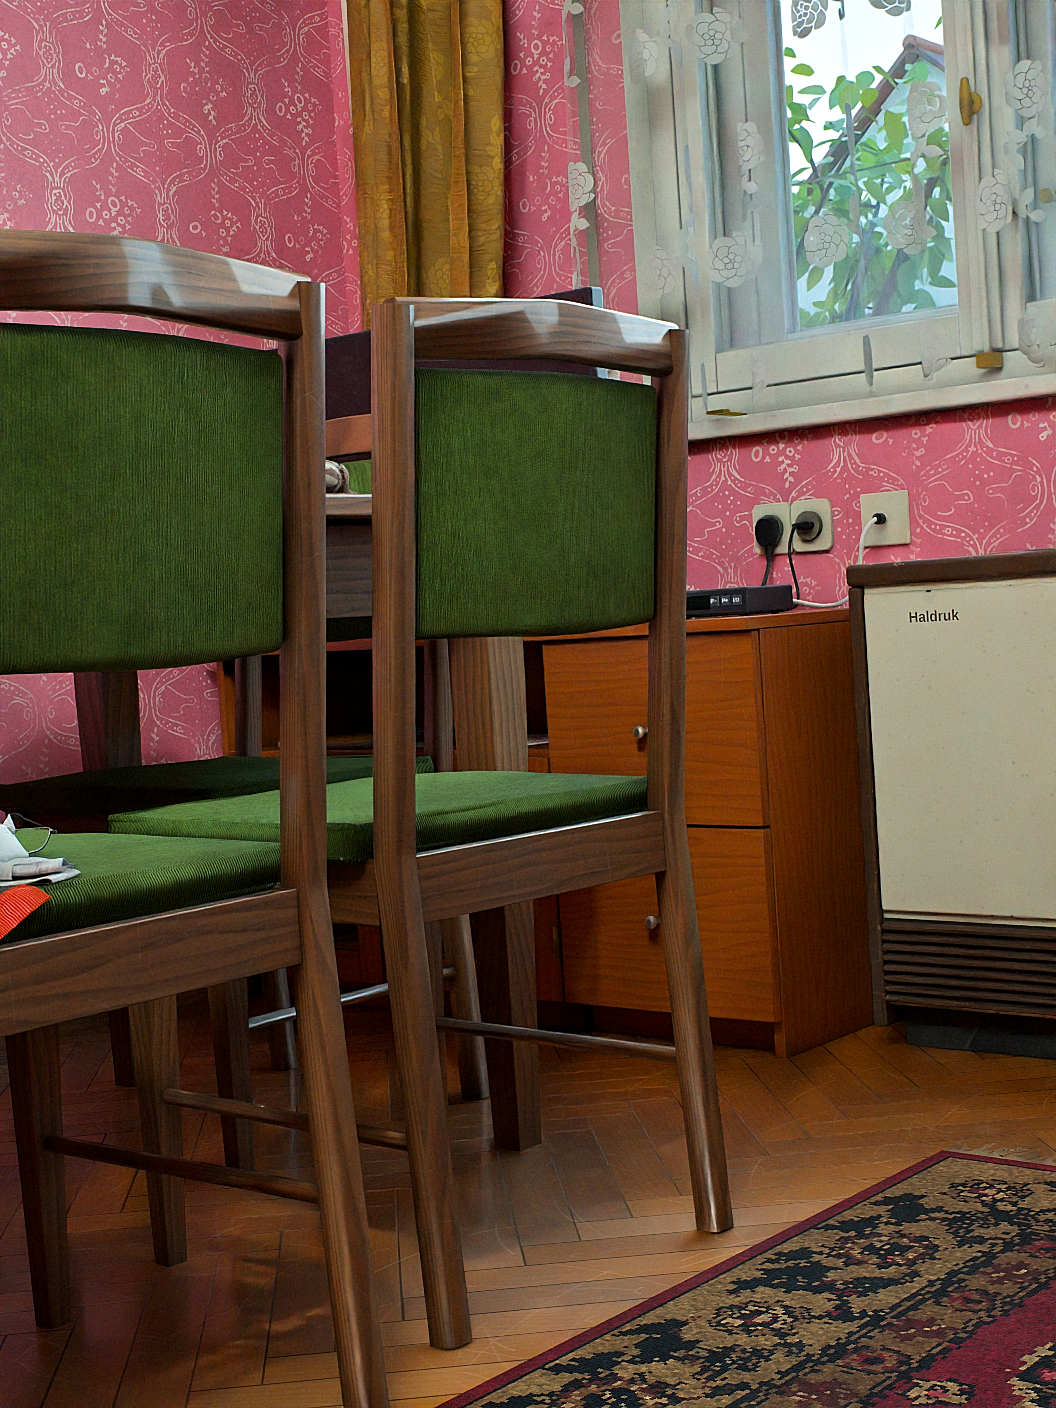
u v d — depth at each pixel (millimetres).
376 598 1703
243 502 1501
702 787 2739
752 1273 1826
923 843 2661
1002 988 2600
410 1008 1713
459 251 3201
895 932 2705
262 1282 1921
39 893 1418
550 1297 1827
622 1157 2274
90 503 1381
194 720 3419
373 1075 2766
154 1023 1973
